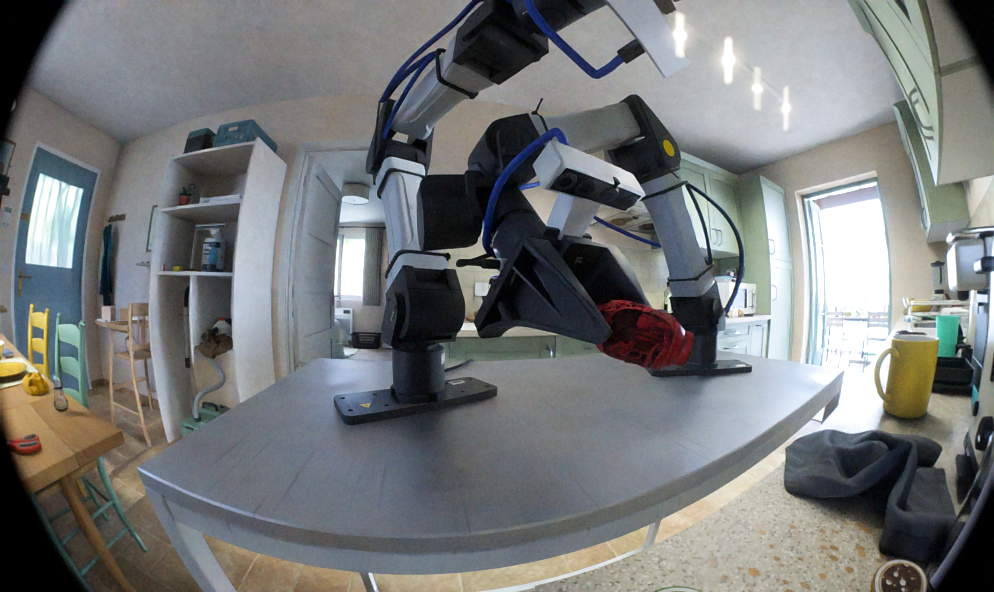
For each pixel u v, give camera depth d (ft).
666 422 0.846
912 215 2.373
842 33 1.507
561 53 4.610
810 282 6.381
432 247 0.883
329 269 7.885
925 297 2.082
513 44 0.775
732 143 6.730
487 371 1.622
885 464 0.182
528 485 0.565
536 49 0.823
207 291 3.912
